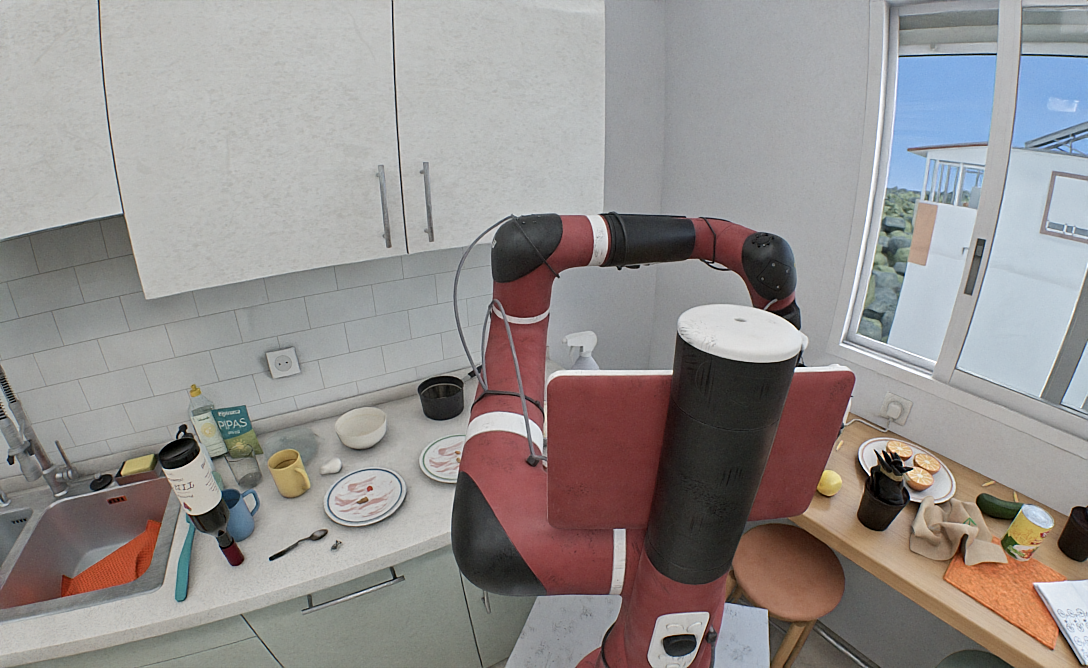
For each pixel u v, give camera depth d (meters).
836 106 0.979
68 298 0.725
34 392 0.712
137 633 0.498
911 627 0.943
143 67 0.498
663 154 1.608
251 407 1.072
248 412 1.071
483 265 1.342
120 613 0.509
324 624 0.762
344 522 0.796
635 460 0.311
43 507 0.682
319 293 1.095
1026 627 0.404
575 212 1.069
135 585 0.571
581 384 0.292
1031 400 0.673
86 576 0.659
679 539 0.283
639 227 0.675
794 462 0.308
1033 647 0.371
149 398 0.901
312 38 0.636
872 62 0.850
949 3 0.679
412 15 0.713
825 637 1.044
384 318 1.220
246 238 0.691
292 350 1.081
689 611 0.303
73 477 0.753
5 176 0.413
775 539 0.997
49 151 0.449
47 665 0.426
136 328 0.844
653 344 1.902
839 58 0.926
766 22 1.077
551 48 0.887
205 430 0.935
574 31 0.901
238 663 0.669
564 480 0.323
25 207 0.448
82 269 0.732
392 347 1.262
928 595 0.533
